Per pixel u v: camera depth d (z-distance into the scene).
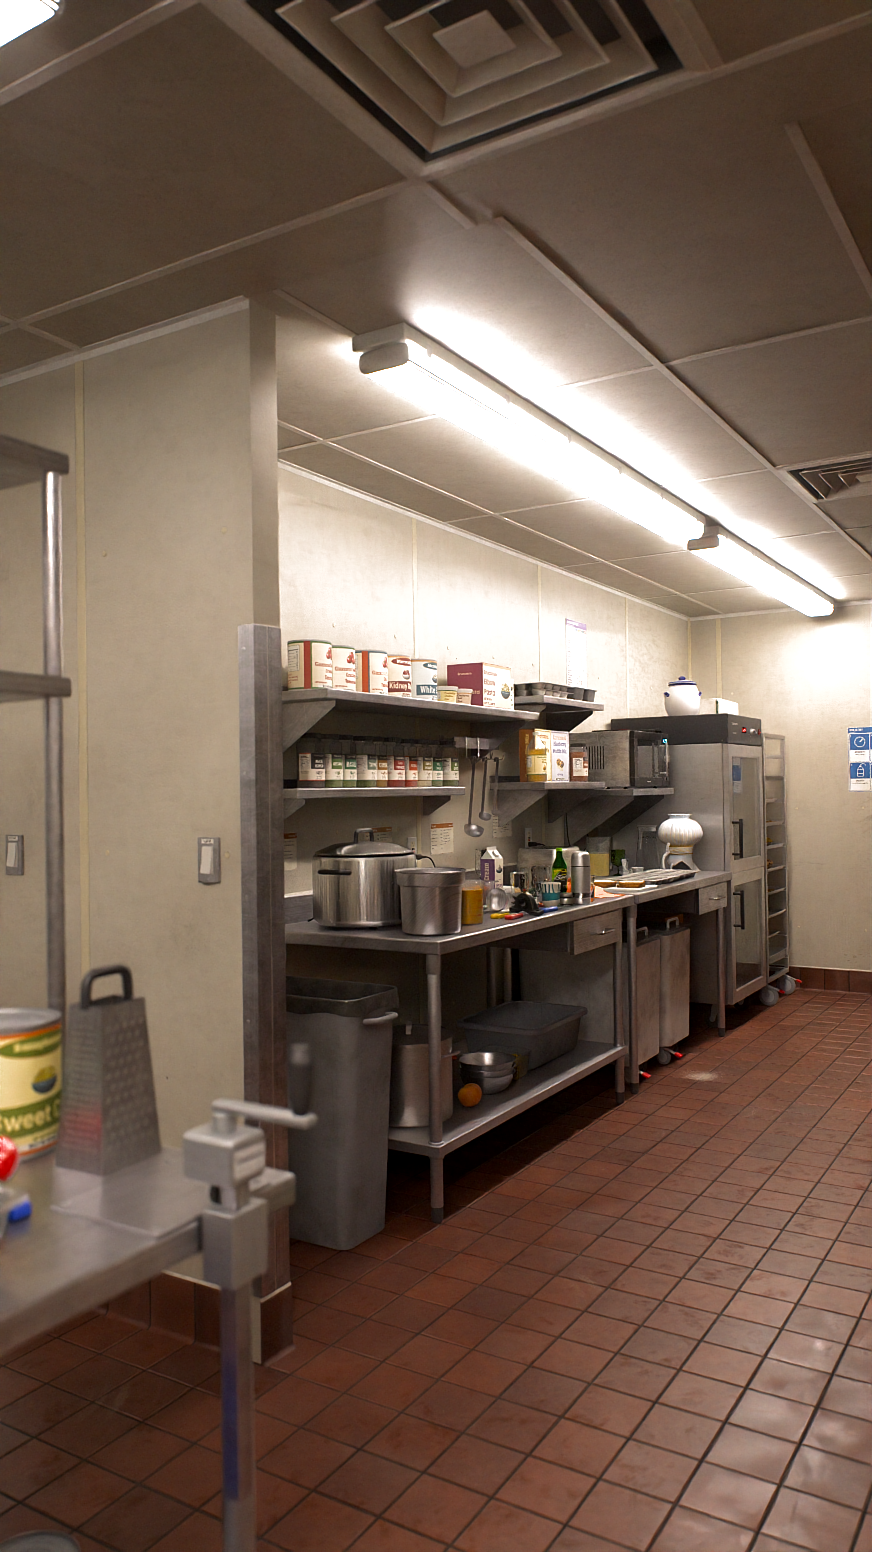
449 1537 2.037
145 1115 1.473
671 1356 2.673
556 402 3.457
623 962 5.078
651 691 7.236
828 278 2.639
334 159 2.111
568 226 2.377
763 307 2.794
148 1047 1.489
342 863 3.745
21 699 1.642
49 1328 1.074
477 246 2.458
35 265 2.515
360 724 4.430
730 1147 4.215
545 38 1.767
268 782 2.719
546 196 2.255
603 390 3.359
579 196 2.257
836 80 1.898
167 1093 2.833
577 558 5.801
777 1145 4.231
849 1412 2.423
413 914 3.595
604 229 2.392
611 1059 4.691
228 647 2.728
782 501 4.702
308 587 4.160
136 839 2.894
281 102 1.935
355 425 3.645
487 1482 2.197
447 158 2.099
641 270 2.584
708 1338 2.757
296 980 3.720
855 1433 2.345
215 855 2.735
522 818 5.625
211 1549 2.014
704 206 2.303
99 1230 1.224
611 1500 2.136
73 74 1.851
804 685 7.465
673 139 2.063
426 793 4.527
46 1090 1.488
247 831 2.691
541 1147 4.249
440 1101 3.525
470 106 1.945
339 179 2.181
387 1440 2.345
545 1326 2.832
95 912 2.975
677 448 3.943
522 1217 3.555
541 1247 3.322
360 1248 3.333
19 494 3.145
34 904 3.106
